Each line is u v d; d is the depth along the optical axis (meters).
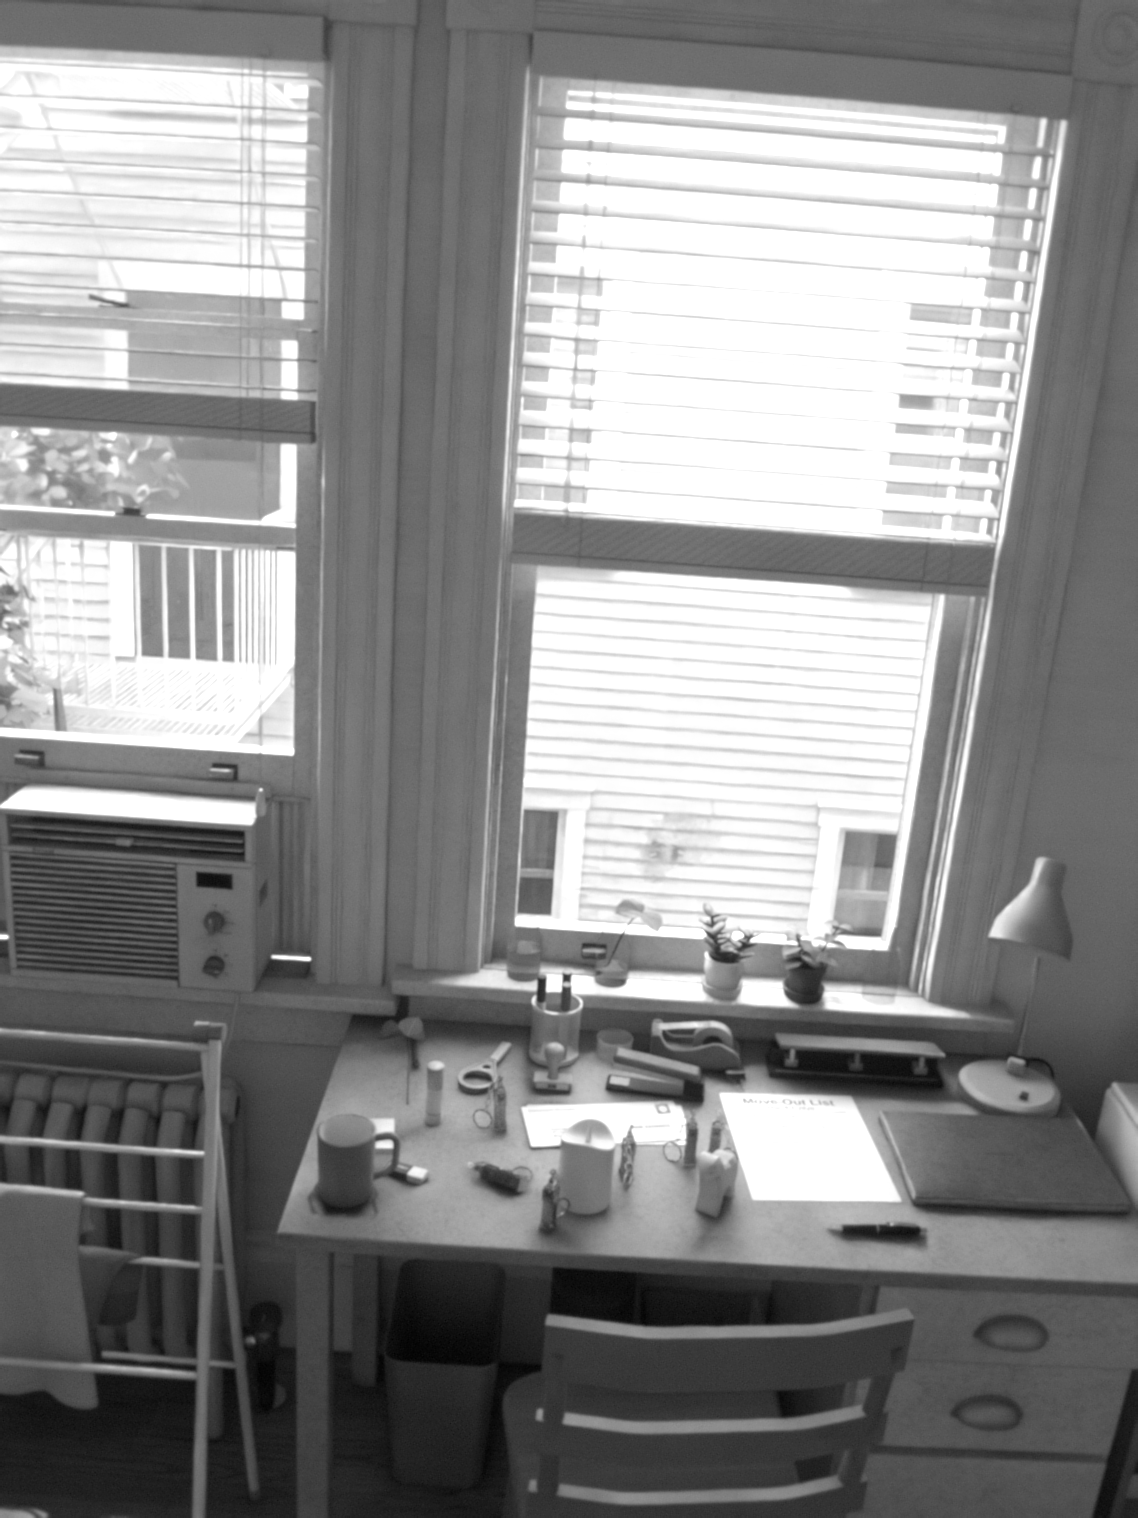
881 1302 1.725
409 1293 2.360
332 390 1.962
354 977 2.255
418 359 1.968
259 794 2.108
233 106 1.825
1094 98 1.832
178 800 2.171
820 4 1.801
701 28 1.809
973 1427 1.782
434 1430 2.157
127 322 1.999
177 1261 1.867
